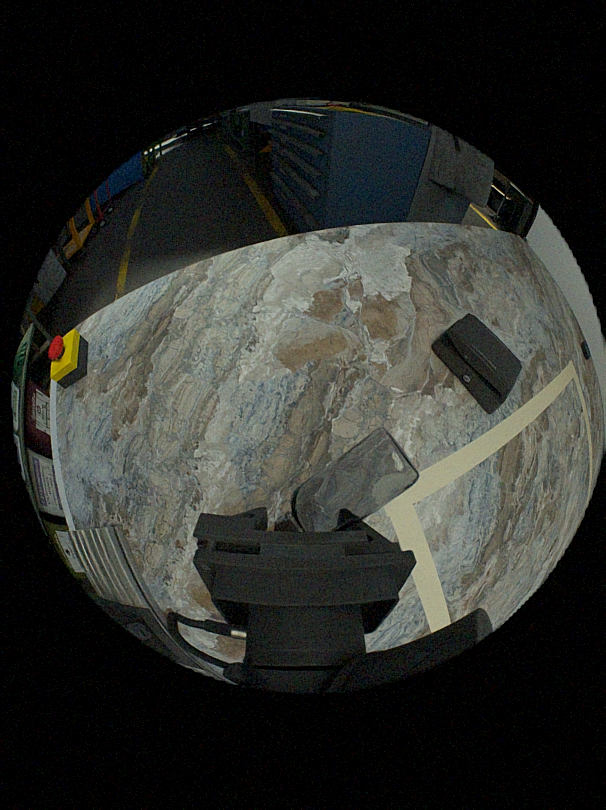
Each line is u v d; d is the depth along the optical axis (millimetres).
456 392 349
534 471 312
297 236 435
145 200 1772
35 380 932
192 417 325
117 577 209
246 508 293
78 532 219
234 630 94
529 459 319
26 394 619
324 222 1019
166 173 2043
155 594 240
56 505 671
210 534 120
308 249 424
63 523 751
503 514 292
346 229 449
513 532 281
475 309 403
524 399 352
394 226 464
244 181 1771
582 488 292
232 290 389
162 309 377
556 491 298
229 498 296
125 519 274
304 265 410
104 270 1417
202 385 339
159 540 270
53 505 641
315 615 86
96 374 338
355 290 396
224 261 411
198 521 127
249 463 310
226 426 323
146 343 356
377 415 335
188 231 1512
